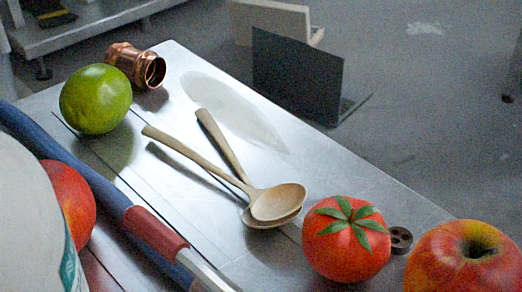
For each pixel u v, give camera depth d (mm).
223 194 451
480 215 1655
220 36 2472
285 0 2723
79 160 456
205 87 564
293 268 395
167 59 607
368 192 451
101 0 2410
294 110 2038
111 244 414
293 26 2200
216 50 2384
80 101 473
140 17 2390
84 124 477
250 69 2268
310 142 499
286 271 393
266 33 1956
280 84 2038
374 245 360
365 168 472
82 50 2403
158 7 2425
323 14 2609
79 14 2317
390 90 2141
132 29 2533
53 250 236
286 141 500
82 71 486
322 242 361
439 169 1807
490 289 306
